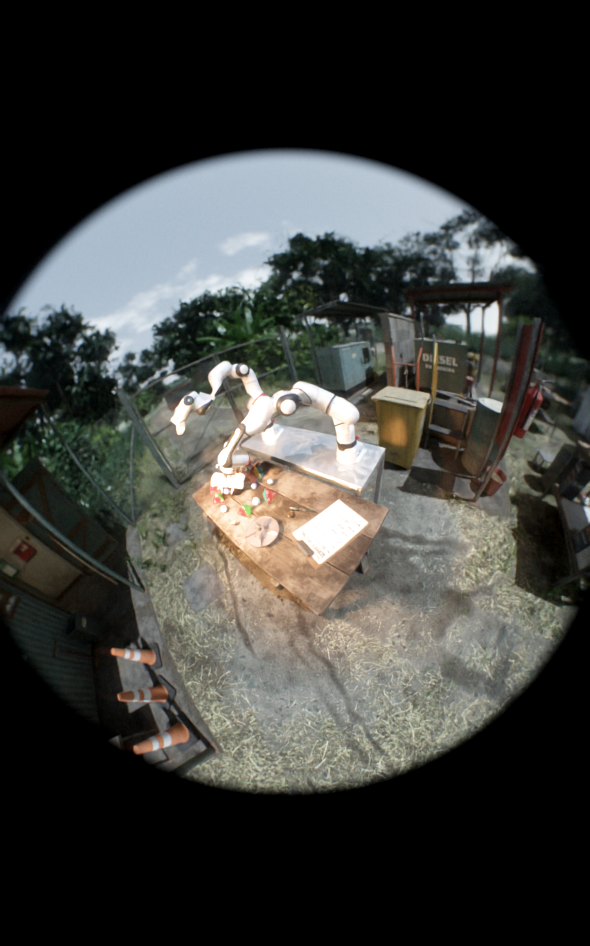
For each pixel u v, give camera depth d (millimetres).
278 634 1050
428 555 1166
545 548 526
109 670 629
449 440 2049
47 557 1165
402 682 519
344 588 1231
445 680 397
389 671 616
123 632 1027
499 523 987
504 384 2978
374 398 1681
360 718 409
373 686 569
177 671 785
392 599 1027
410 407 1428
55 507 1236
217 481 1070
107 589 1489
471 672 341
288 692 661
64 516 1359
